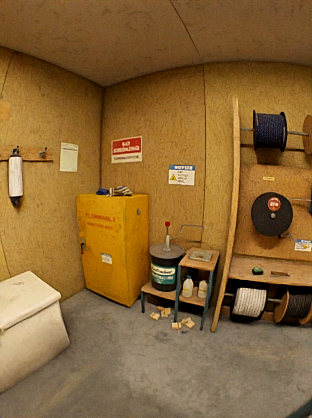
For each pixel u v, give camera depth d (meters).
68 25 0.715
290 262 1.281
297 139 1.120
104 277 1.666
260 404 0.543
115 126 1.850
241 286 1.261
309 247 1.172
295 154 1.152
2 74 0.774
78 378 0.788
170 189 1.687
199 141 1.495
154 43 1.064
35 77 1.050
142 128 1.713
